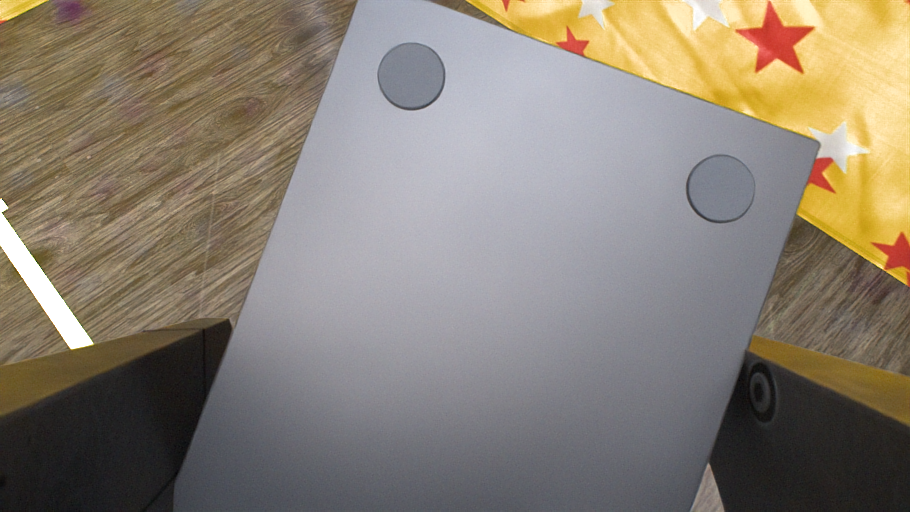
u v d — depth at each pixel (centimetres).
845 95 38.7
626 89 9.6
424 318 9.6
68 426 6.9
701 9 42.2
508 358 9.5
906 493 6.0
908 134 37.3
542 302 9.5
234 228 47.1
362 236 9.6
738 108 45.0
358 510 9.5
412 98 9.6
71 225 47.5
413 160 9.6
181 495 9.5
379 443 9.5
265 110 53.2
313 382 9.5
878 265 44.5
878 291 43.6
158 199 48.6
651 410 9.5
